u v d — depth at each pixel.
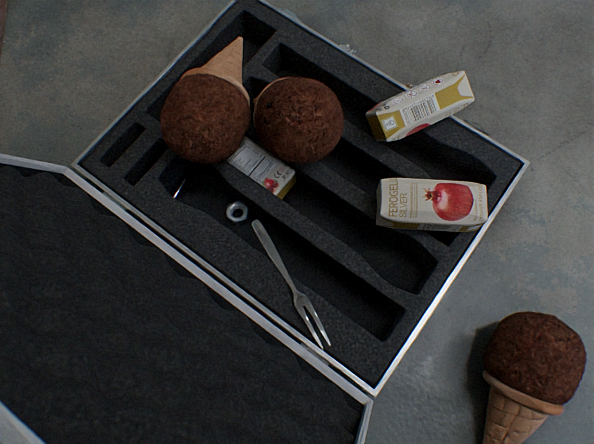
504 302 0.547
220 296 0.489
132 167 0.541
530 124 0.617
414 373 0.523
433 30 0.663
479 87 0.634
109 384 0.277
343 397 0.457
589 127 0.616
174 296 0.433
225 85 0.488
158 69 0.645
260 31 0.623
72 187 0.523
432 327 0.538
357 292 0.541
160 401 0.293
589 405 0.512
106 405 0.254
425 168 0.588
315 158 0.487
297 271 0.549
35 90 0.635
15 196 0.422
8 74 0.643
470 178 0.582
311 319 0.486
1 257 0.313
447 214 0.479
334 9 0.674
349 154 0.576
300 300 0.487
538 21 0.667
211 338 0.413
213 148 0.484
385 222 0.495
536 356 0.448
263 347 0.446
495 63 0.646
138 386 0.284
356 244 0.558
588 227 0.574
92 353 0.294
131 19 0.670
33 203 0.434
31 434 0.194
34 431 0.217
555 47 0.653
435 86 0.510
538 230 0.573
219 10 0.674
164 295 0.430
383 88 0.570
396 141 0.600
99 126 0.618
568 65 0.644
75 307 0.324
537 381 0.446
